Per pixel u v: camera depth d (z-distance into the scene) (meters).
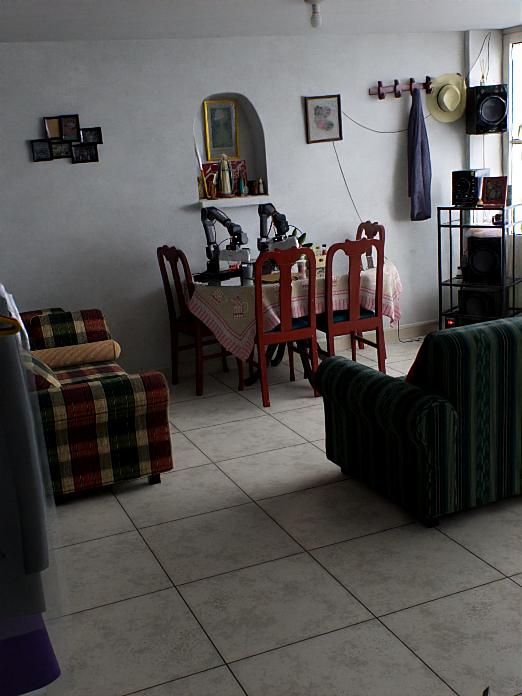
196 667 2.837
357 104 6.353
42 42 5.419
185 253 6.066
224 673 2.796
